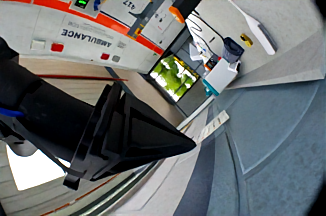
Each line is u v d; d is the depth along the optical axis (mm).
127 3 1557
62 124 70
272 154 66
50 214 776
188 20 510
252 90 285
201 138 396
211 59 718
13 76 58
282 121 76
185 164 304
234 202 64
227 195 82
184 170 267
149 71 3878
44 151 57
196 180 176
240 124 212
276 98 119
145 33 2406
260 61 246
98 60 2232
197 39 717
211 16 302
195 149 359
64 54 1628
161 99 6884
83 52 1857
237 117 261
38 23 965
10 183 792
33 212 737
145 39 2568
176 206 138
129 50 2559
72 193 1401
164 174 358
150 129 79
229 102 485
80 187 1567
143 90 6261
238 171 105
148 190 303
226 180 109
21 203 703
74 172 60
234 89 613
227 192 87
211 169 169
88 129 69
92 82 4031
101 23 1623
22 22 781
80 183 1608
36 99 65
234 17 201
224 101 629
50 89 78
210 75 596
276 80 118
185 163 312
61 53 1575
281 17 56
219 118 408
